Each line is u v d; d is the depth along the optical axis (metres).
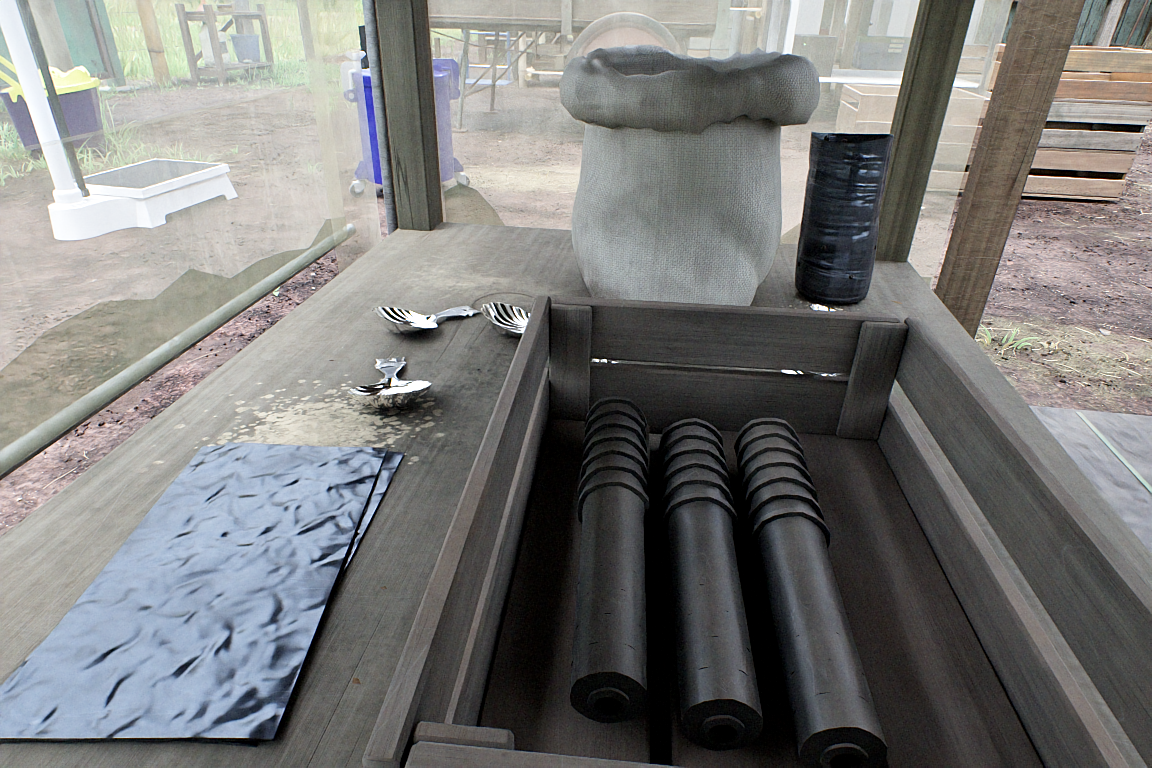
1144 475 1.047
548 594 0.381
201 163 2.290
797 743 0.292
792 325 0.491
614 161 0.683
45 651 0.365
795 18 5.760
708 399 0.525
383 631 0.387
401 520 0.468
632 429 0.462
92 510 0.470
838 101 4.965
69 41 4.331
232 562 0.423
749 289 0.732
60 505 0.474
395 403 0.573
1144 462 1.077
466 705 0.289
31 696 0.341
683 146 0.631
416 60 0.930
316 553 0.431
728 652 0.306
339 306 0.785
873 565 0.407
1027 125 1.032
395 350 0.691
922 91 0.862
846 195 0.758
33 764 0.316
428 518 0.471
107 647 0.367
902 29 5.523
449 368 0.660
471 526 0.284
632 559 0.360
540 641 0.353
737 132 0.637
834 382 0.510
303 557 0.428
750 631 0.362
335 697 0.350
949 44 0.835
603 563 0.353
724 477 0.425
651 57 0.809
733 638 0.314
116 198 1.982
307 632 0.379
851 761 0.289
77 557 0.431
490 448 0.333
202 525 0.452
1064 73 2.623
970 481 0.382
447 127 2.309
